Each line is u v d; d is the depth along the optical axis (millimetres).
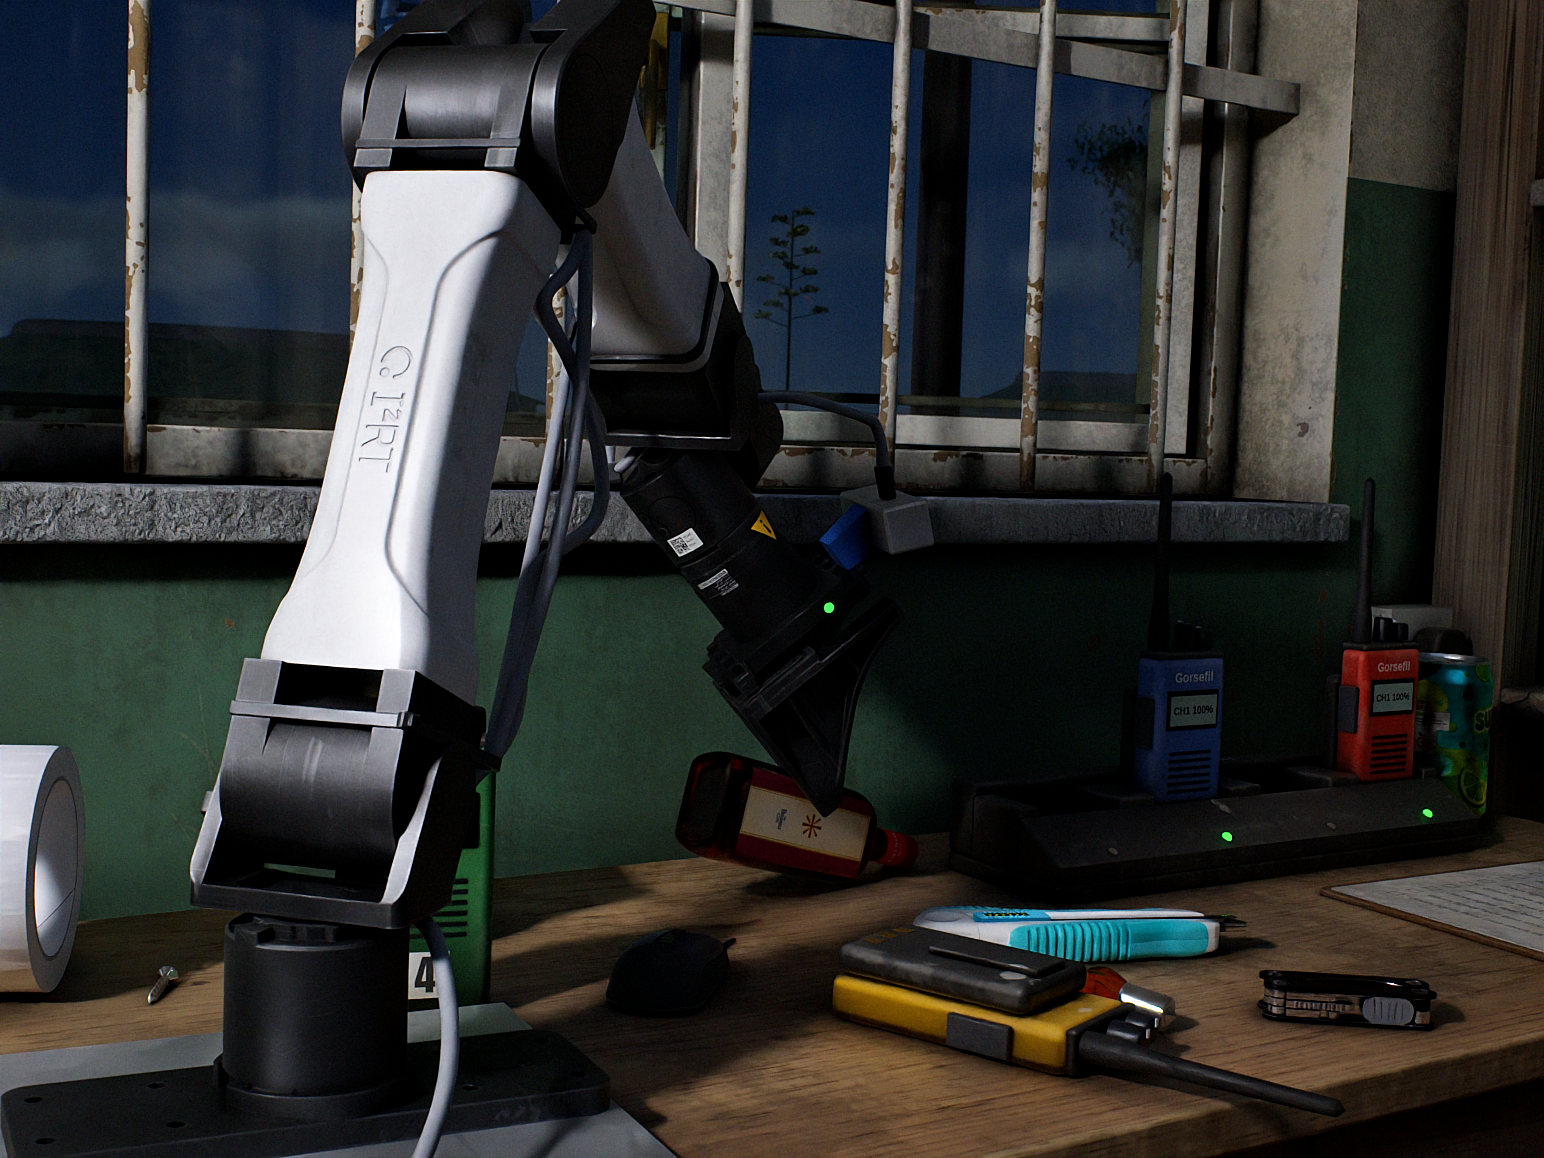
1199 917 973
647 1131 661
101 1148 602
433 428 684
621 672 1150
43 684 970
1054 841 1067
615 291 887
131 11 1008
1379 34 1461
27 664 965
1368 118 1462
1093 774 1162
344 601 667
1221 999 886
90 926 939
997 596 1303
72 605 974
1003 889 1088
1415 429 1521
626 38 773
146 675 997
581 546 1128
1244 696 1441
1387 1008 849
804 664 996
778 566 1012
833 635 1081
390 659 656
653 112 1457
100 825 991
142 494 965
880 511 1005
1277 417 1517
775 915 1010
